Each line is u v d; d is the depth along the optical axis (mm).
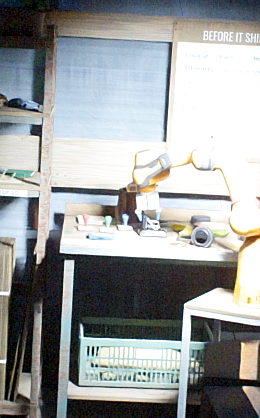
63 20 5682
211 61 5721
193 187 5819
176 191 5819
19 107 5482
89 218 5610
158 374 5496
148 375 5364
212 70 5727
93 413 5673
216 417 3077
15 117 5207
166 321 5649
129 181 5805
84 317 5620
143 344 5257
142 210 5523
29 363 5993
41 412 5647
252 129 5775
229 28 5702
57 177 5791
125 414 5684
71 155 5778
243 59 5724
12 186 5248
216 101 5750
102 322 5630
